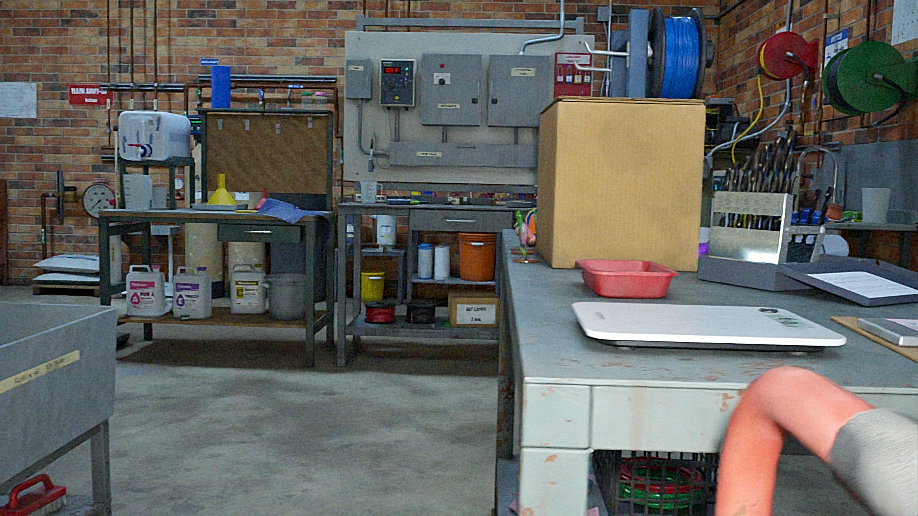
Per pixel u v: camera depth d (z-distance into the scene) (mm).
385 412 3387
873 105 3306
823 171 4211
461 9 6402
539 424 583
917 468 200
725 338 651
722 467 365
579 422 581
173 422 3171
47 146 6675
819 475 2742
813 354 673
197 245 6268
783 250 1075
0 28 6593
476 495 2516
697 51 1723
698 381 572
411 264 6087
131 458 2755
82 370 1932
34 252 6773
